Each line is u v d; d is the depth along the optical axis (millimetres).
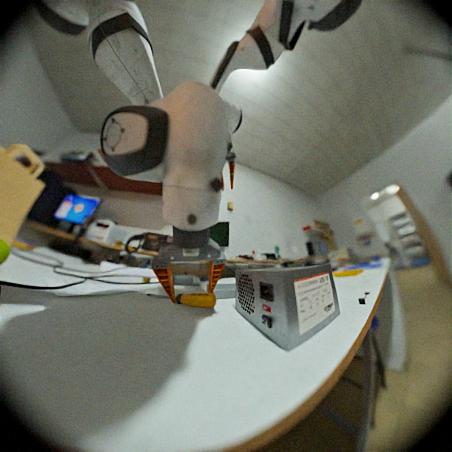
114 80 87
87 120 892
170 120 84
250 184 1797
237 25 410
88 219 475
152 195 1071
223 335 103
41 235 353
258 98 1025
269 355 67
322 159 1693
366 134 1050
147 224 924
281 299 96
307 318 88
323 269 132
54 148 684
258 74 795
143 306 149
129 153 76
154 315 128
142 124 72
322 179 2152
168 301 200
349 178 1926
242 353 73
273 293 110
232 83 895
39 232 336
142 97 131
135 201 967
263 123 1303
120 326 79
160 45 492
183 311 162
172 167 100
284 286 98
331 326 87
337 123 1081
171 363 54
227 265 1039
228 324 130
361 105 756
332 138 1301
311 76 704
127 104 925
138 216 919
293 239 1579
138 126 72
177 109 81
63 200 489
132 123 70
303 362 51
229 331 112
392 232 2157
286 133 1392
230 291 271
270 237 1416
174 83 849
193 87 76
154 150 84
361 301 109
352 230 1792
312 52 500
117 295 160
